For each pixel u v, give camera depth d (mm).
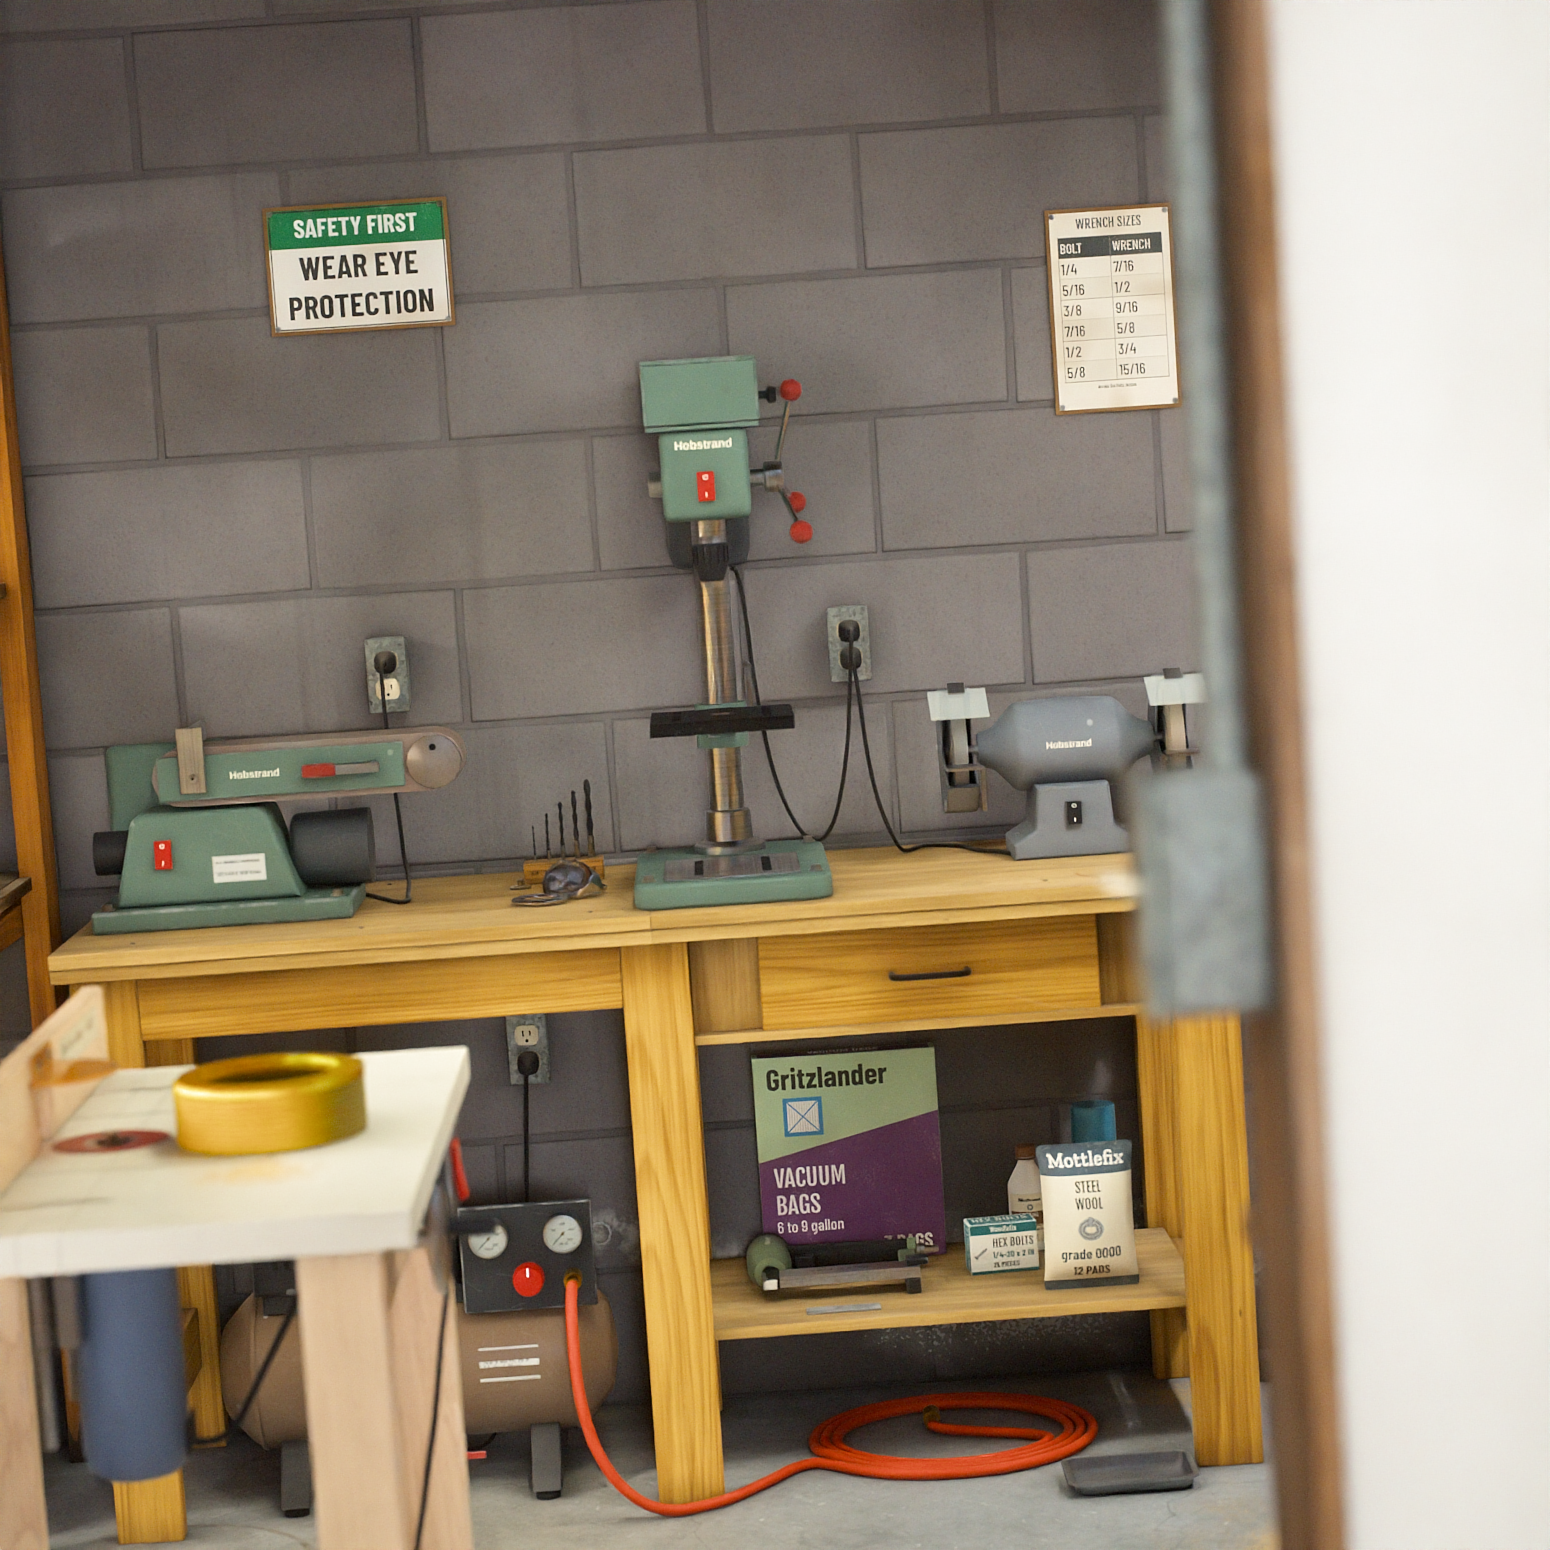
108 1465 3030
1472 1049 1506
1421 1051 1506
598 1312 4903
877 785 5204
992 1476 4815
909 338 5141
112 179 5095
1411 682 1491
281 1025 4702
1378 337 1476
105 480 5133
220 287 5111
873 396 5148
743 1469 4923
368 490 5145
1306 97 1466
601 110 5100
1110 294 5138
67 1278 2993
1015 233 5131
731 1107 5243
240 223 5103
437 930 4644
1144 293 5139
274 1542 4735
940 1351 5287
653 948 4704
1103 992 4764
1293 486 1470
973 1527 4603
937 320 5140
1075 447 5163
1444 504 1484
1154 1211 5203
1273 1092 1556
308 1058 3071
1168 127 5123
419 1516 3261
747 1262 5004
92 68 5077
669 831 5202
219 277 5109
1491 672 1491
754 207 5119
